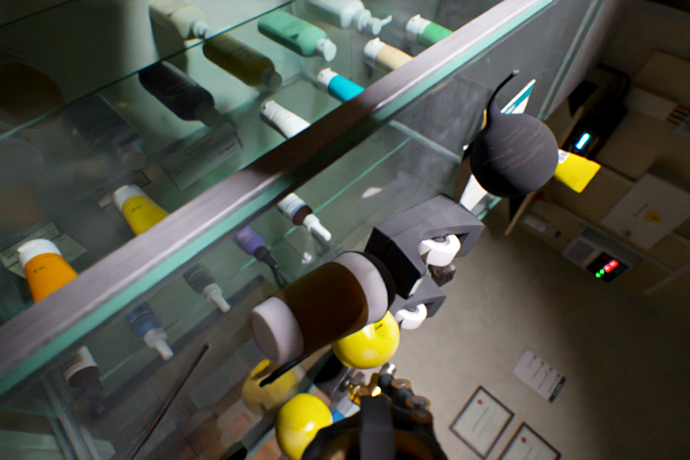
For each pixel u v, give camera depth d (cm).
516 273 244.4
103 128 43.7
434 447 17.4
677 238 184.6
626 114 167.4
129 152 41.8
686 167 163.2
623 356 211.3
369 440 14.5
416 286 31.1
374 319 27.9
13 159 42.7
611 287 236.5
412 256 30.9
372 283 26.8
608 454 183.7
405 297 31.8
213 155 65.6
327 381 47.2
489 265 248.4
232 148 67.9
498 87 33.8
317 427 43.5
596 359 210.8
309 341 23.6
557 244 250.4
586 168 55.5
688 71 141.5
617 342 216.0
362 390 47.3
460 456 185.4
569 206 222.1
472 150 38.3
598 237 214.7
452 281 242.3
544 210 238.0
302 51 56.0
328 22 63.4
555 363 210.2
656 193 171.8
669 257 196.0
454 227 37.4
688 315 211.2
